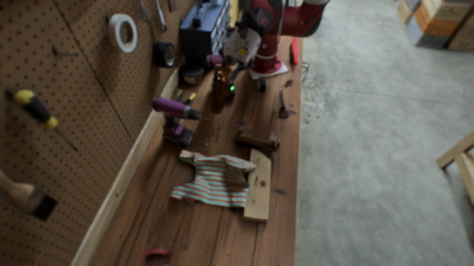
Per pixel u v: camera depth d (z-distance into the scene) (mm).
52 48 593
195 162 1072
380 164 2098
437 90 2645
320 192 1948
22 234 588
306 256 1668
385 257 1659
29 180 585
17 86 524
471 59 2966
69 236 745
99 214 870
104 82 797
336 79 2771
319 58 3010
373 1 3897
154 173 1068
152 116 1159
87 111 741
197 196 983
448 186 1969
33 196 554
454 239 1725
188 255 868
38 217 575
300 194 1939
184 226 929
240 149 1141
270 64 1442
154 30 1068
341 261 1647
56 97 625
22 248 593
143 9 903
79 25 663
